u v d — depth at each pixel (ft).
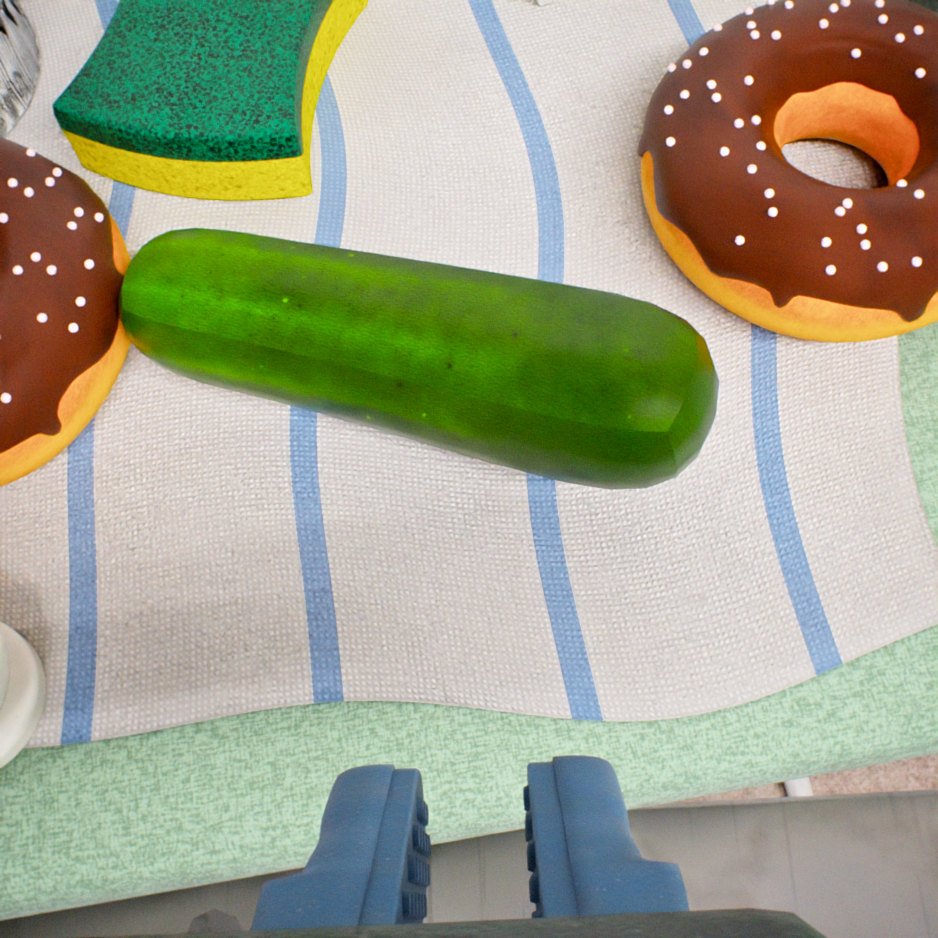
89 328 0.932
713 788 0.896
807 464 0.969
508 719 0.894
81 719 0.904
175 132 1.022
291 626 0.929
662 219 0.986
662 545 0.945
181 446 1.000
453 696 0.900
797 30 0.988
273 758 0.889
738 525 0.949
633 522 0.955
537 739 0.887
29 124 1.154
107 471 0.993
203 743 0.896
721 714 0.889
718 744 0.882
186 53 1.062
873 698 0.890
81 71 1.058
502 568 0.942
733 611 0.919
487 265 1.063
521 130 1.125
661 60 1.155
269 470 0.987
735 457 0.975
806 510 0.952
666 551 0.943
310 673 0.912
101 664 0.922
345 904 0.362
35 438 0.918
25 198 0.951
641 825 1.003
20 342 0.899
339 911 0.358
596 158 1.108
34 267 0.923
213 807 0.876
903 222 0.901
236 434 1.002
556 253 1.066
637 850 0.402
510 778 0.876
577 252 1.065
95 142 1.059
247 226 1.092
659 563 0.939
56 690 0.914
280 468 0.987
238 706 0.904
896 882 0.976
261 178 1.067
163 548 0.961
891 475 0.962
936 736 0.890
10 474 0.934
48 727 0.903
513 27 1.180
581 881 0.369
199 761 0.890
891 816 0.998
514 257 1.066
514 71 1.156
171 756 0.893
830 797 1.008
